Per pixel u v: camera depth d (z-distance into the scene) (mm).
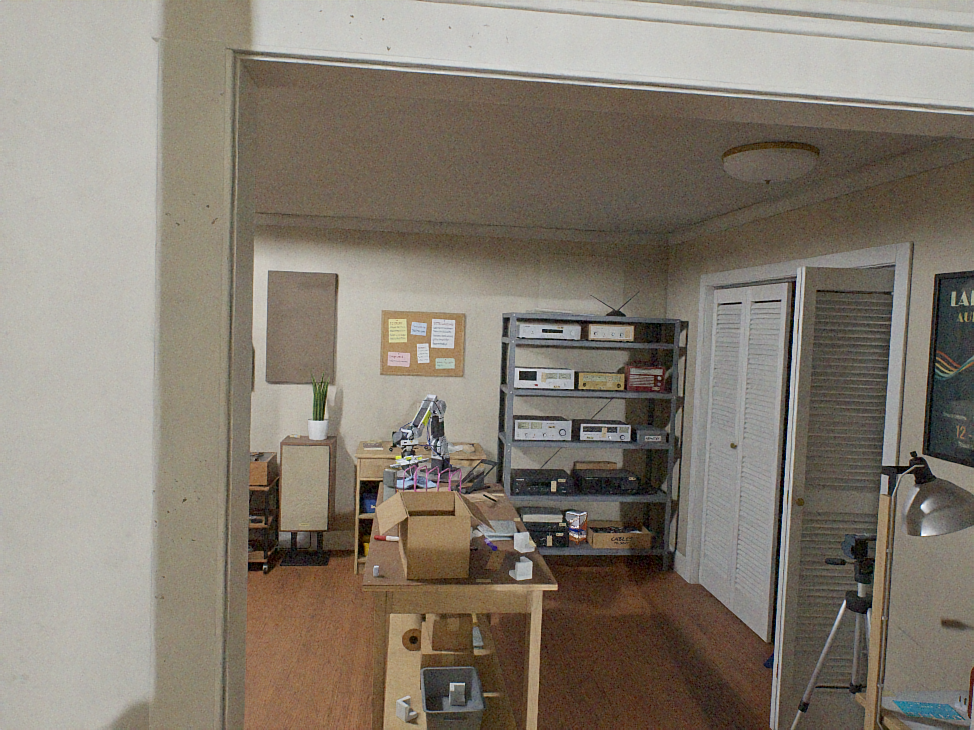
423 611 2287
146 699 1041
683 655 3671
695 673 3483
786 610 2914
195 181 990
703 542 4662
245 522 1137
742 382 4192
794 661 2931
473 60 1024
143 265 1006
